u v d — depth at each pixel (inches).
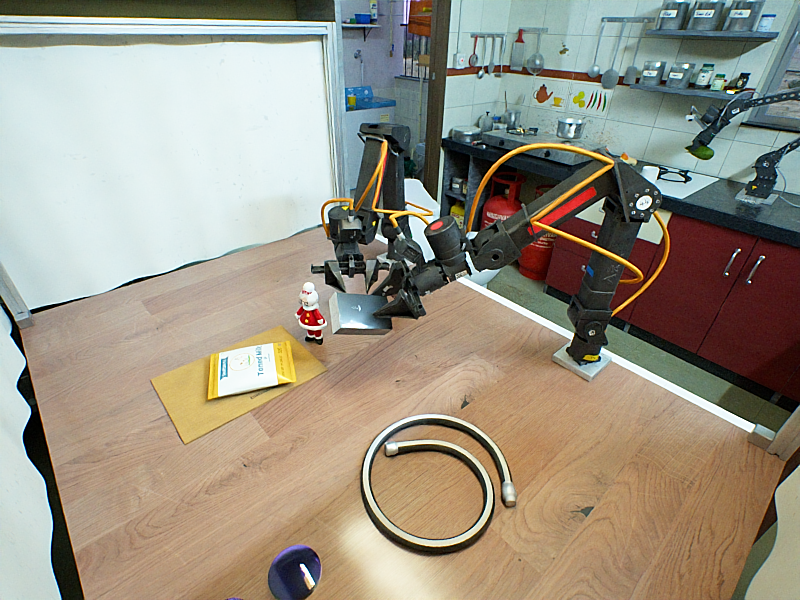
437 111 116.40
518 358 37.23
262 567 22.64
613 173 26.05
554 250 106.52
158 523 24.52
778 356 77.82
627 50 98.37
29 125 35.89
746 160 88.85
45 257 40.66
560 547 23.78
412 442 28.64
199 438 29.54
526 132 111.67
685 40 89.62
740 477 27.71
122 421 30.66
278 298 44.61
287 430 30.25
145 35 38.51
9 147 35.54
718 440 30.17
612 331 100.67
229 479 26.94
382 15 171.64
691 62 90.15
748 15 76.75
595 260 31.21
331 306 31.46
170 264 48.90
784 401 80.35
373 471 27.60
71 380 34.03
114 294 44.70
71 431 29.85
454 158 127.07
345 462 28.13
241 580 22.10
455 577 22.40
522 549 23.66
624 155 89.24
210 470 27.46
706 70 85.11
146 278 85.92
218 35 42.18
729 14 78.84
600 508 25.75
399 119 201.17
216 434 29.85
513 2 114.89
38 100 35.86
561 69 111.37
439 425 30.86
